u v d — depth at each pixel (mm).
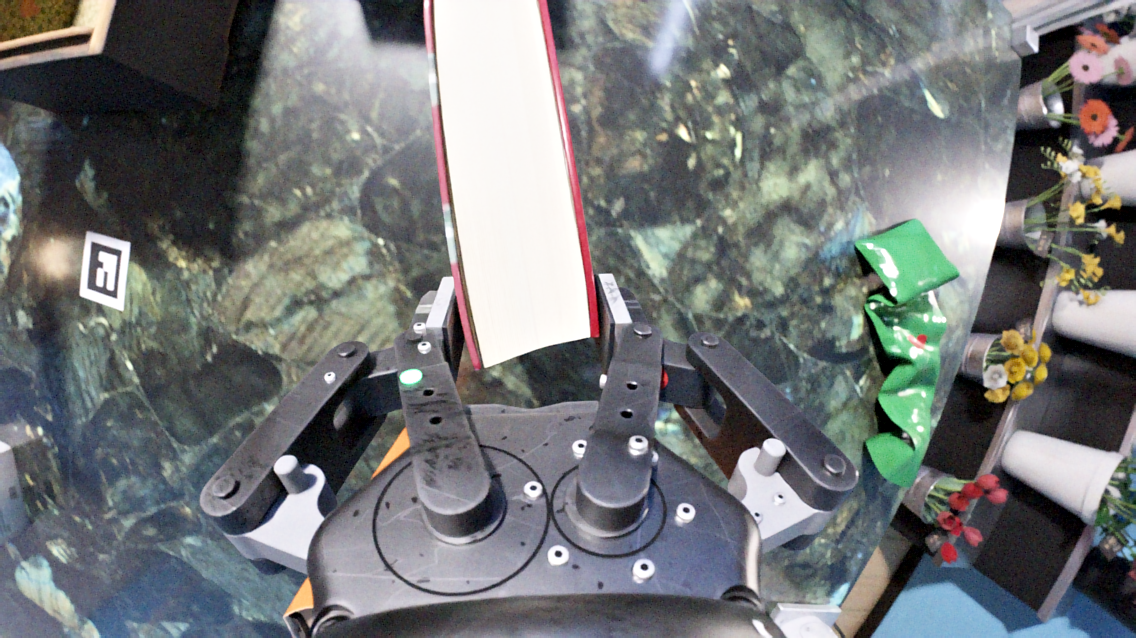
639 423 82
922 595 1296
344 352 105
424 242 329
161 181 292
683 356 118
